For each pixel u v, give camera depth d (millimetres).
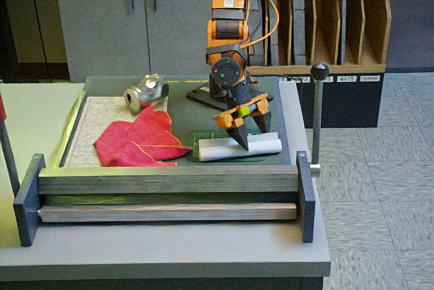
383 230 2738
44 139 1627
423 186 2982
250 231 1334
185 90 1756
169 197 1375
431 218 2799
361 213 2830
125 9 3042
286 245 1298
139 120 1584
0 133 1235
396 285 2483
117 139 1549
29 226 1290
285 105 1751
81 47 3140
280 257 1270
